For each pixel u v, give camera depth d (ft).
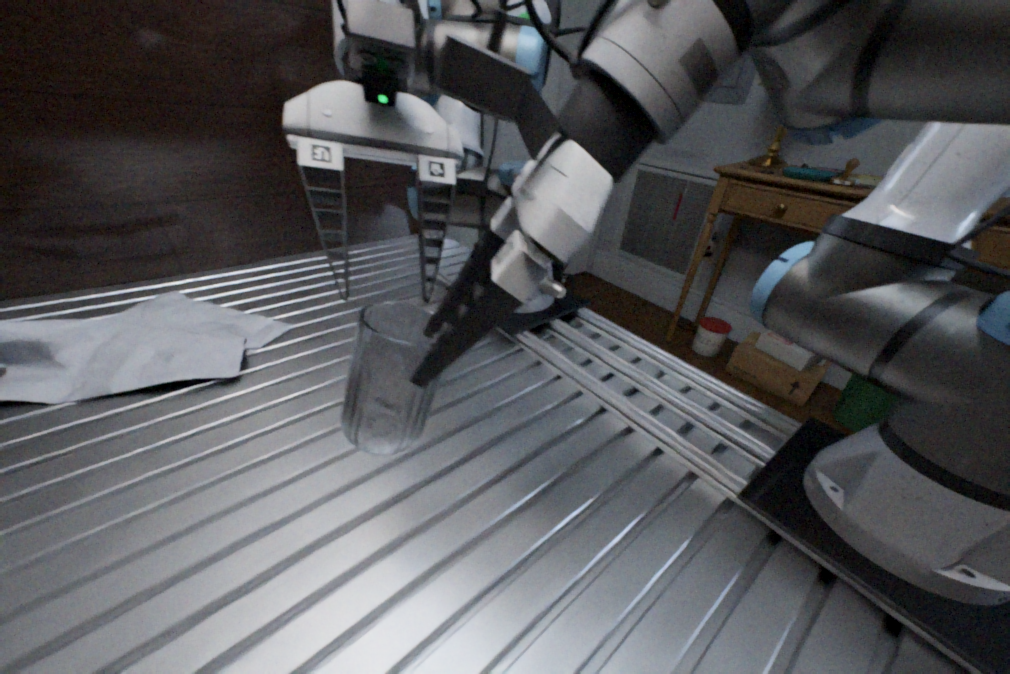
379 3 0.859
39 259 2.056
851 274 1.114
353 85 1.061
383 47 0.885
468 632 0.987
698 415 1.584
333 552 1.121
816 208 4.537
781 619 1.069
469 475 1.351
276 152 2.407
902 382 1.045
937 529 1.032
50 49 1.813
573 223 0.602
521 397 1.729
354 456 1.387
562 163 0.644
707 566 1.159
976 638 1.008
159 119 2.068
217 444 1.400
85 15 1.826
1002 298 0.940
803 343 1.254
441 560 1.121
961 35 0.577
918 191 1.051
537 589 1.074
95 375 1.589
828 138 0.840
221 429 1.455
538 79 1.361
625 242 7.814
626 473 1.414
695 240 6.760
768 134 5.598
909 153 1.085
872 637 1.061
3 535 1.154
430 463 1.381
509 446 1.465
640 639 1.002
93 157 2.002
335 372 1.748
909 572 1.081
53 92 1.861
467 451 1.434
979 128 0.985
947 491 1.014
